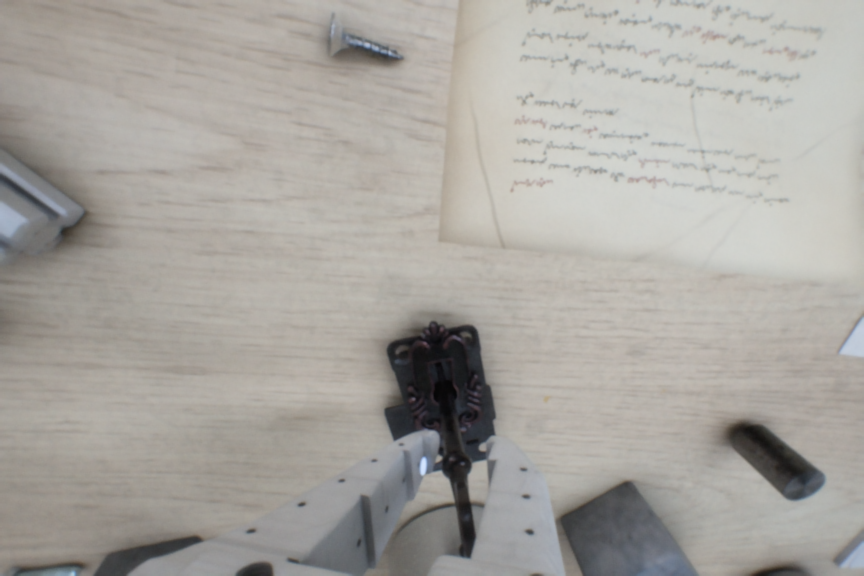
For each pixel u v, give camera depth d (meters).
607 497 0.190
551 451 0.176
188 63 0.099
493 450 0.092
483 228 0.102
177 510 0.166
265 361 0.139
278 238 0.121
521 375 0.155
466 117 0.105
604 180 0.110
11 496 0.152
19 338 0.125
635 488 0.187
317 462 0.163
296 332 0.136
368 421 0.156
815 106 0.121
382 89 0.107
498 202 0.103
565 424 0.170
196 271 0.122
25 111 0.100
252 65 0.101
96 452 0.148
